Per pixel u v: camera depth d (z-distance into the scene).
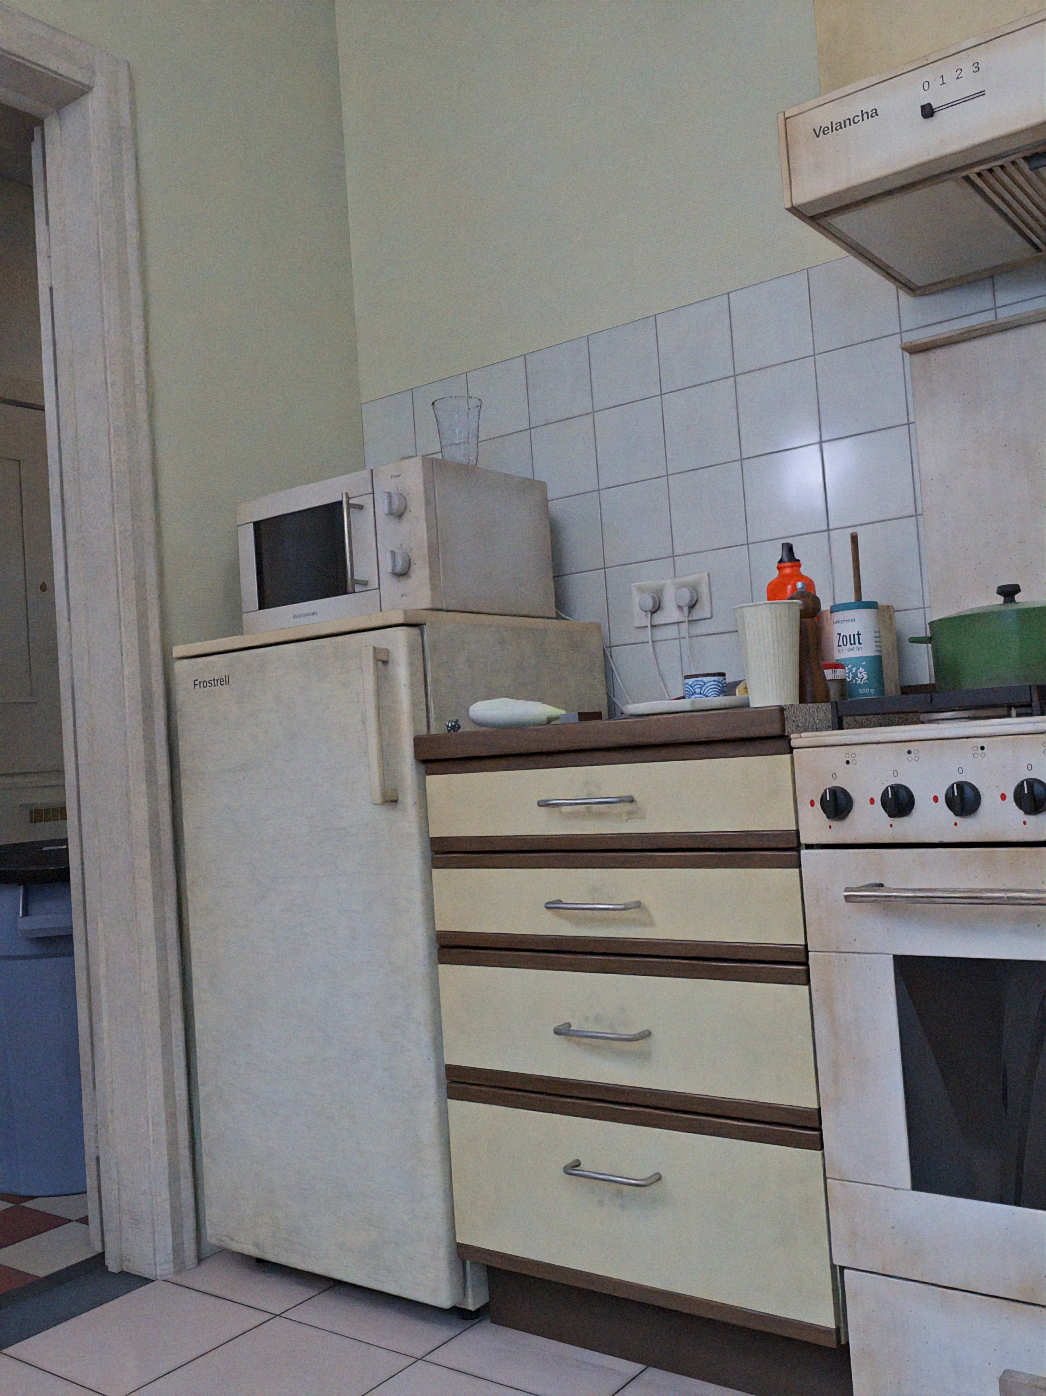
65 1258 2.317
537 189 2.497
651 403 2.344
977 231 1.788
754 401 2.218
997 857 1.398
